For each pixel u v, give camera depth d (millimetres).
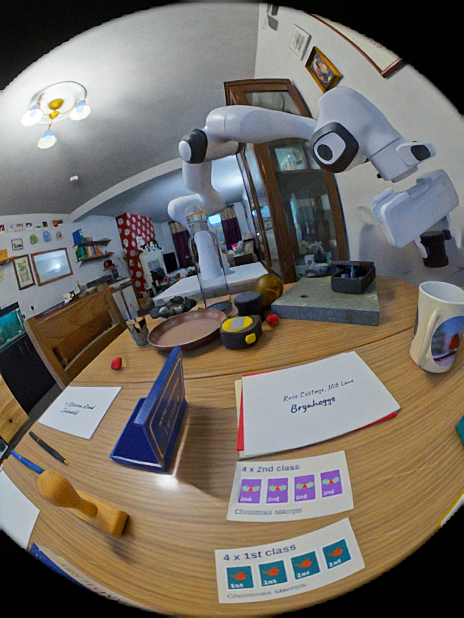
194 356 333
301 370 223
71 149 1017
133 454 145
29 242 1710
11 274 1423
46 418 202
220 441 162
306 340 292
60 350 1831
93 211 2648
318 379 198
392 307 293
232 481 118
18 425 846
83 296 2419
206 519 85
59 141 796
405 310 265
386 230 212
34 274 1839
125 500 99
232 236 7069
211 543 63
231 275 799
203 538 68
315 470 105
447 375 105
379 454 90
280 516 76
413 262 358
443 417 72
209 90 879
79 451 151
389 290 367
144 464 133
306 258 1090
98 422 201
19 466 91
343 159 202
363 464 91
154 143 1610
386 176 167
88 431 184
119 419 209
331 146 196
